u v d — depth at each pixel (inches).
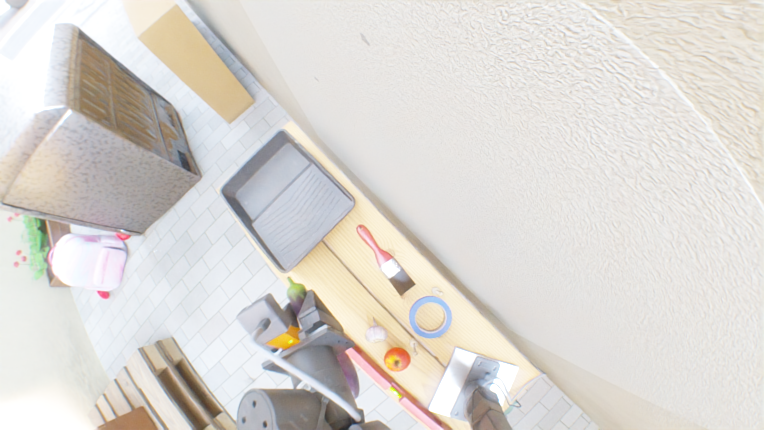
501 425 14.96
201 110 60.25
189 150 57.63
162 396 34.38
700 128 2.79
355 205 29.88
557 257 9.98
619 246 6.37
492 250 16.23
